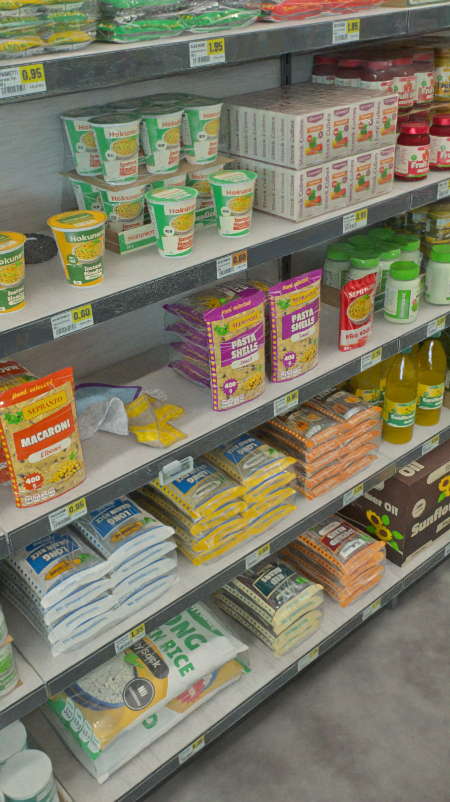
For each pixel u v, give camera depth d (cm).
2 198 143.1
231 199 136.9
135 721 162.3
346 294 168.1
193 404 157.8
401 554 211.8
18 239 113.6
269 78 174.4
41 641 149.9
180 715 171.7
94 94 147.7
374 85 163.6
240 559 167.5
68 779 163.9
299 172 142.5
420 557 217.4
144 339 178.2
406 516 204.8
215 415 153.8
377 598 204.9
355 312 170.9
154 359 175.5
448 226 197.4
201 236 143.3
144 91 154.6
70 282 123.9
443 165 173.0
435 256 189.3
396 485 203.3
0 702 138.2
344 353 174.2
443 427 208.4
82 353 168.0
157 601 157.7
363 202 157.3
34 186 146.5
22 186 144.9
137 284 125.0
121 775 164.2
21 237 114.3
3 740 155.0
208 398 159.6
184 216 129.5
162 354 177.4
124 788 161.7
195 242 140.6
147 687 165.5
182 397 160.4
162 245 132.8
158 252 136.9
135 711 162.6
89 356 169.6
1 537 124.9
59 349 163.7
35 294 122.7
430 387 202.5
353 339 173.8
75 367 168.2
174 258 133.7
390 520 210.2
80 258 120.3
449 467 210.3
